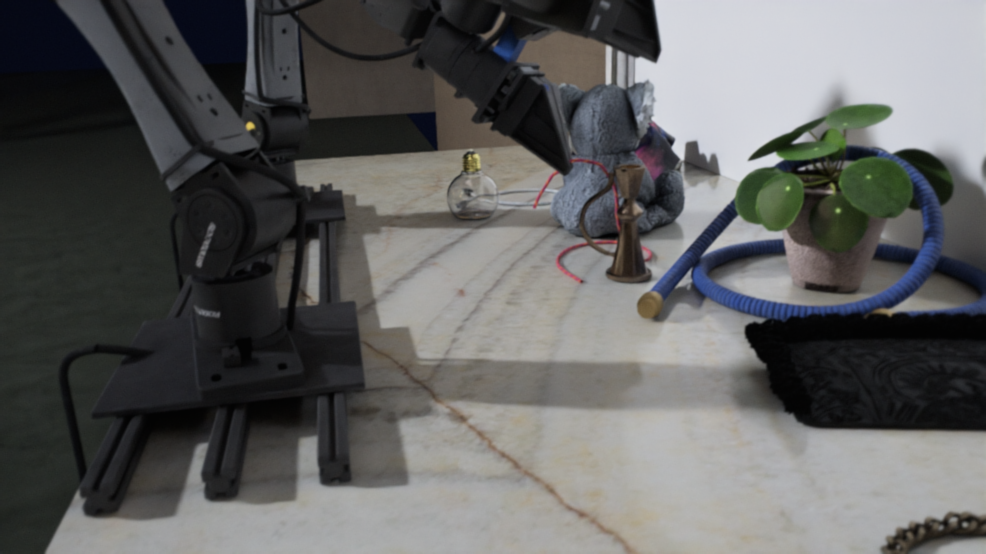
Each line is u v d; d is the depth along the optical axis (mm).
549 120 896
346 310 768
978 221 872
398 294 891
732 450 555
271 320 670
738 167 1380
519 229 1137
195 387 618
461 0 854
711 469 533
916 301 813
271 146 1135
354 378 623
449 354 729
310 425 611
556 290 884
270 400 654
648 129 1436
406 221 1205
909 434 567
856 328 696
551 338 756
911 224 974
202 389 592
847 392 600
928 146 935
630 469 537
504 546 464
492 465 548
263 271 669
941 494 497
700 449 558
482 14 860
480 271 959
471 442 578
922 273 753
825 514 482
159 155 619
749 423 590
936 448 548
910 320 696
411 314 830
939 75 908
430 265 989
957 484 507
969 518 474
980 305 749
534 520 487
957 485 506
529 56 3329
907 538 448
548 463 548
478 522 487
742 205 840
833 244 784
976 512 479
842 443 559
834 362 643
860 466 530
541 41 3118
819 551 450
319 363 653
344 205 1323
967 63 867
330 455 534
